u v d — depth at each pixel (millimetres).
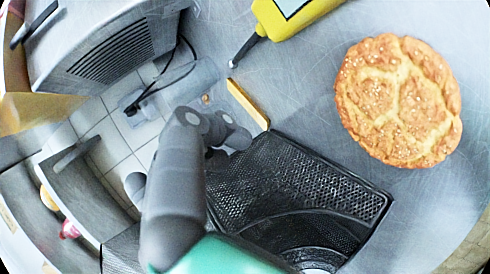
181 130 78
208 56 310
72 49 126
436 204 67
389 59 64
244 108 312
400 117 72
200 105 554
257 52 179
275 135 245
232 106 364
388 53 62
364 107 94
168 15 229
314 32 105
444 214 59
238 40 194
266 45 159
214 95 436
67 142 373
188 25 299
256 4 104
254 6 107
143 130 493
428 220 77
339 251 189
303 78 146
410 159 77
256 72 207
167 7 197
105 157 446
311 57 123
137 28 207
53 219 312
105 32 154
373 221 105
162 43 341
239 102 293
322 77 126
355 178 145
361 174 143
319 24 97
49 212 308
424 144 64
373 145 103
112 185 464
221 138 113
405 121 70
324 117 151
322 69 121
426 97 52
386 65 67
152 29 244
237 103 328
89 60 182
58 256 222
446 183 57
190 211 50
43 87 119
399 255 122
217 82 356
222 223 162
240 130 127
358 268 254
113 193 467
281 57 153
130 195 95
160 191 52
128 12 153
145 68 465
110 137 447
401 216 109
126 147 475
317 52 115
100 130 429
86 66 189
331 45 101
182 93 523
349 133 122
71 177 300
